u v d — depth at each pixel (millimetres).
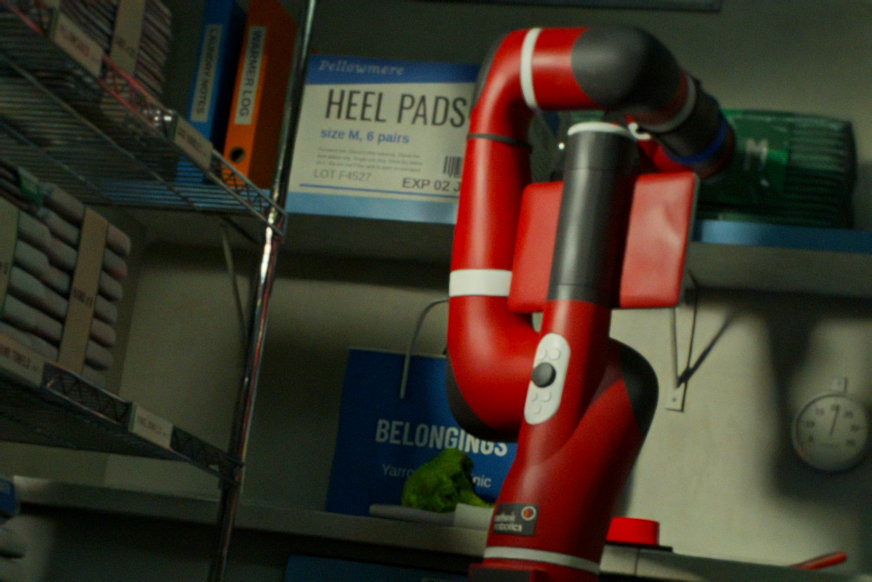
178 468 3806
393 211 3440
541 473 2613
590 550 2611
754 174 3306
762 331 3545
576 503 2601
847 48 3582
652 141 3161
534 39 2828
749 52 3629
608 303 2673
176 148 2667
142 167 2882
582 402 2635
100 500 3155
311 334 3774
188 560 3132
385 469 3426
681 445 3553
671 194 2656
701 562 2886
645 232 2669
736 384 3543
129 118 2688
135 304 3882
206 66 3598
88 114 2704
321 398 3749
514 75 2828
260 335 3003
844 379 3490
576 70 2790
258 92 3563
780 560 3476
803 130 3301
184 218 3674
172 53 3924
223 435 3791
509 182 2838
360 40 3839
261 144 3592
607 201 2674
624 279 2677
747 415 3530
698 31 3661
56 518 3204
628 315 3615
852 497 3459
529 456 2627
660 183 2671
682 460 3549
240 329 3770
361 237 3614
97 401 2540
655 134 2953
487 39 3770
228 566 3113
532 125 3498
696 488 3534
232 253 3843
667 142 2963
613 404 2646
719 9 3648
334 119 3527
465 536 2987
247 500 3737
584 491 2606
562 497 2601
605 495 2619
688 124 2923
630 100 2794
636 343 3603
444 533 2996
